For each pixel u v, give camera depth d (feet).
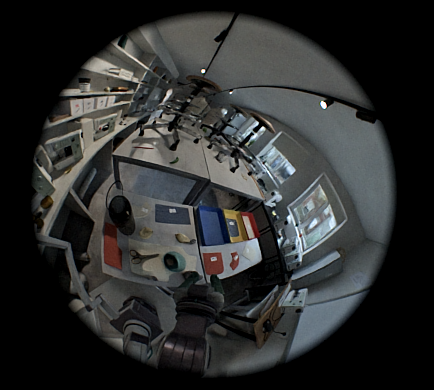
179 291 0.327
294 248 3.107
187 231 2.130
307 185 4.434
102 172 2.651
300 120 2.774
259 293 3.374
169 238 1.790
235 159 3.200
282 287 2.414
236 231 2.918
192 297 0.272
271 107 4.671
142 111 3.976
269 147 8.094
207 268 1.767
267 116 7.431
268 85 1.865
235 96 7.680
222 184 2.365
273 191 5.063
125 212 0.891
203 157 2.649
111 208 0.717
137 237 1.355
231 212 3.192
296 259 3.064
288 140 5.923
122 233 1.053
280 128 6.377
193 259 1.773
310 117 1.596
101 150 1.841
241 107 11.961
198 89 1.388
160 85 3.792
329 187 2.700
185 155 2.241
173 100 19.405
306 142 4.184
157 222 1.832
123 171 3.917
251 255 2.632
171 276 1.262
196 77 0.861
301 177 4.920
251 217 3.651
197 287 0.355
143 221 1.635
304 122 2.526
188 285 0.472
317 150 3.343
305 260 2.956
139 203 1.776
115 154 1.020
